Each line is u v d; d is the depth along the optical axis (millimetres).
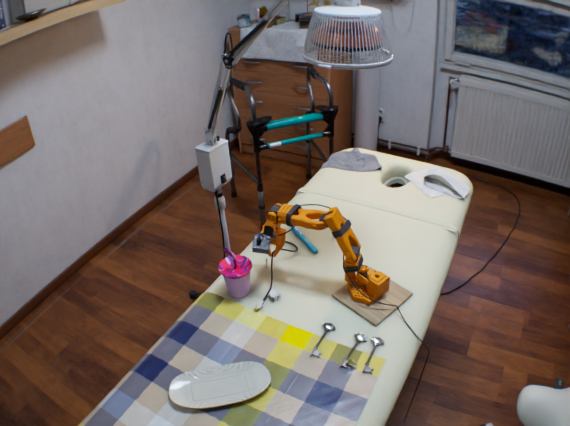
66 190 2130
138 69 2345
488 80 2607
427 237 1382
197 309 1181
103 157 2309
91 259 2395
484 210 2598
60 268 2207
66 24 1803
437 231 1404
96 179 2305
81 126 2107
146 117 2525
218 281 1278
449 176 1639
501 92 2526
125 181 2516
